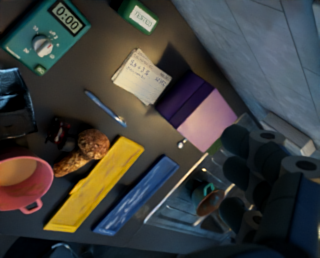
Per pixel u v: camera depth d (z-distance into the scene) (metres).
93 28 0.508
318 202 0.142
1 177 0.563
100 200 0.764
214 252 0.097
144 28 0.485
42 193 0.578
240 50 0.492
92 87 0.573
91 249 2.483
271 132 0.210
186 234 1.212
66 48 0.478
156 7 0.550
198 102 0.629
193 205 1.029
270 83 0.522
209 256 0.095
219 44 0.556
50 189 0.667
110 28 0.525
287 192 0.140
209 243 1.416
